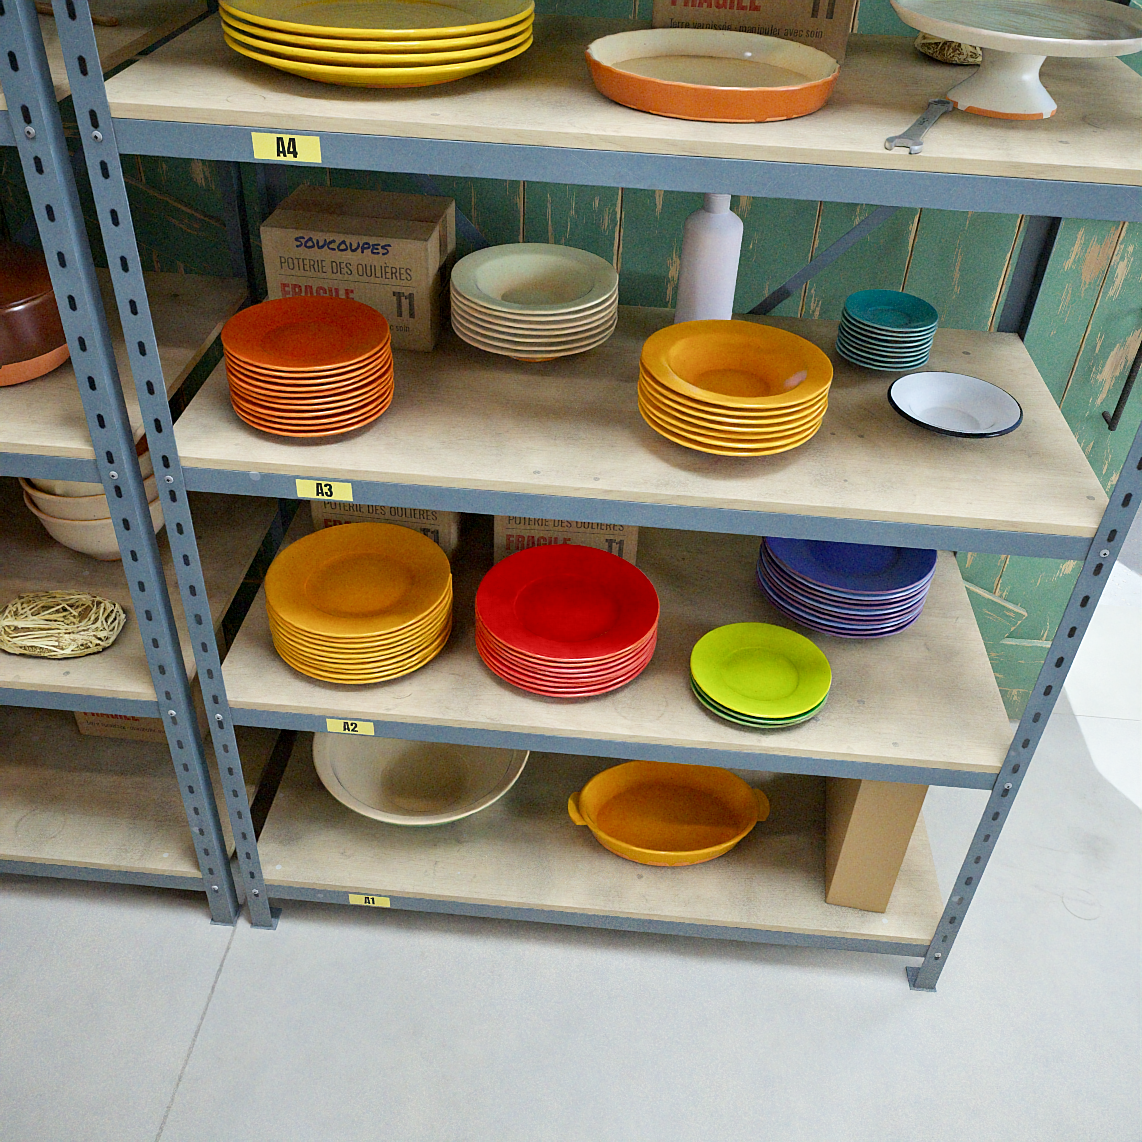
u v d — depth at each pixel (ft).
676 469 4.633
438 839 6.502
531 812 6.690
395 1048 5.956
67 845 6.360
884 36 5.004
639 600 5.666
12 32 3.605
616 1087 5.836
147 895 6.650
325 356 4.603
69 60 3.644
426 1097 5.753
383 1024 6.061
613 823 6.607
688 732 5.352
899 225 5.984
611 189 5.989
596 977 6.340
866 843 5.909
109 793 6.672
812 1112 5.774
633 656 5.440
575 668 5.306
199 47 4.342
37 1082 5.731
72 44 3.613
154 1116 5.619
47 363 4.968
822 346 5.611
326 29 3.679
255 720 5.471
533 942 6.504
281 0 4.279
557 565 5.897
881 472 4.680
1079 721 8.159
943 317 6.275
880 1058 6.024
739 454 4.465
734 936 6.220
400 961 6.370
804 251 6.110
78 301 4.166
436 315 5.397
